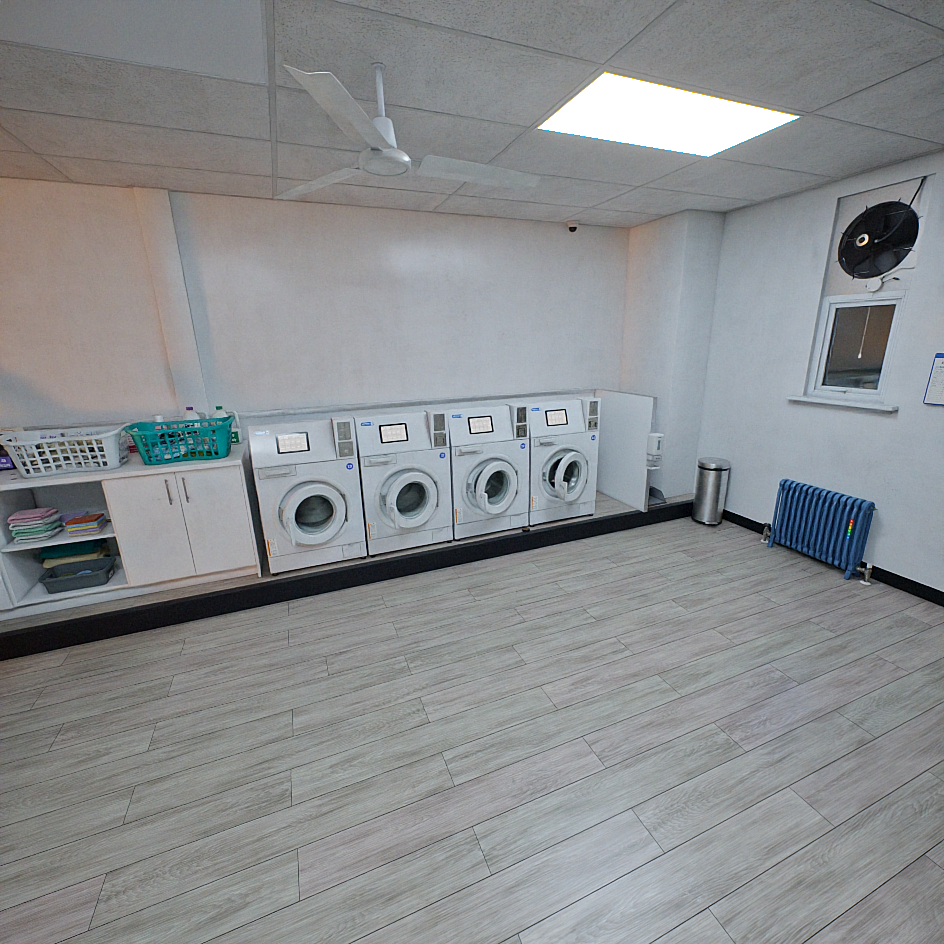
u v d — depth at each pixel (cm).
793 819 173.8
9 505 286.8
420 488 410.3
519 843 167.5
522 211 392.1
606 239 457.0
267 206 344.1
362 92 198.5
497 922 145.0
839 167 302.4
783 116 228.0
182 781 194.0
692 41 168.6
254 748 209.2
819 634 279.3
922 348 297.6
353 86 193.7
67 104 203.2
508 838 169.3
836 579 340.5
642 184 328.2
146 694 242.8
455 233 400.6
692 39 167.4
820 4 150.9
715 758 199.4
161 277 328.1
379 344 400.0
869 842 165.4
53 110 208.1
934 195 283.0
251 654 272.2
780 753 201.1
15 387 315.8
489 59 176.9
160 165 274.6
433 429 349.1
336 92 132.0
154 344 339.3
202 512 306.0
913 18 158.6
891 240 310.3
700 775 191.8
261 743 211.6
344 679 250.5
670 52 174.9
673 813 176.9
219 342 354.5
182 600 302.3
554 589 335.1
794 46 172.8
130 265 322.6
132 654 274.4
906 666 251.3
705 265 419.1
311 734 215.9
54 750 210.3
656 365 453.9
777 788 185.7
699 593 326.0
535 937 141.2
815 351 361.2
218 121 221.7
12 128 224.3
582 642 276.6
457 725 219.2
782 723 216.4
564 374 477.8
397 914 147.6
